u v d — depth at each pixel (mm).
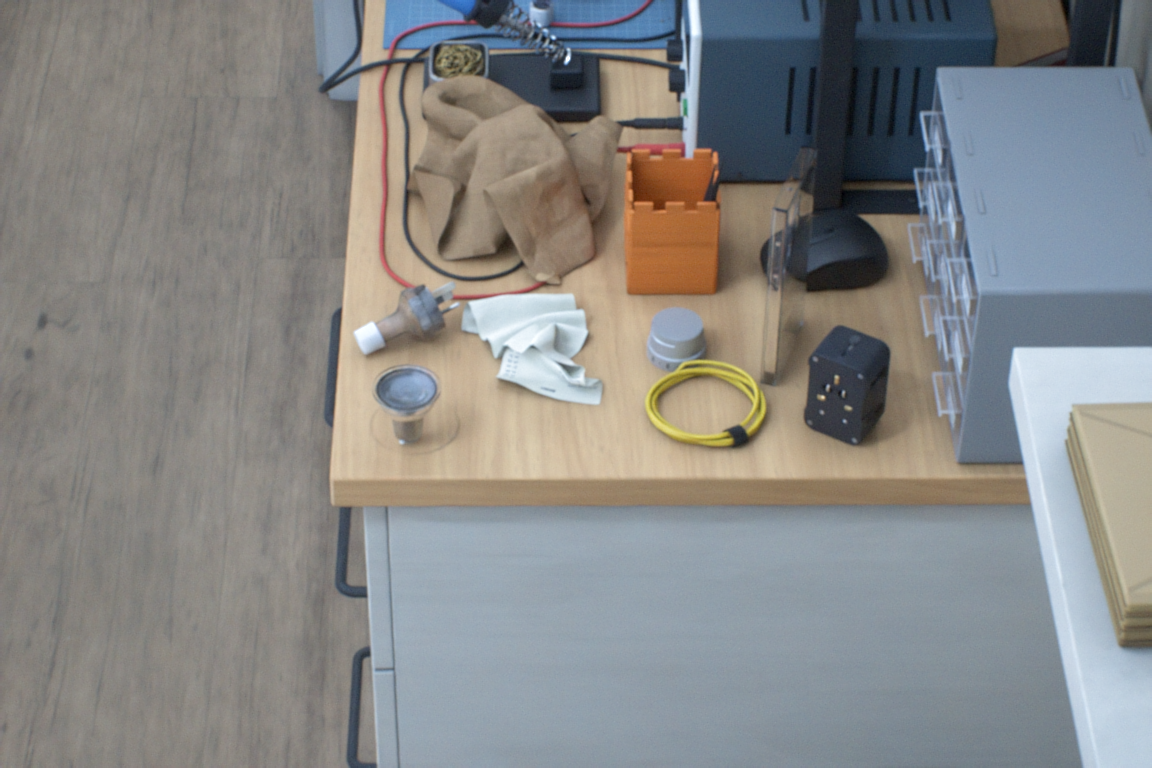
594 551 2115
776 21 2229
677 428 2080
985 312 1969
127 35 3877
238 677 2982
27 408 3299
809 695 2222
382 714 2235
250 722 2935
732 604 2154
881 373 2052
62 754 2900
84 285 3470
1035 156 2073
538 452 2071
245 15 3916
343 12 3675
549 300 2181
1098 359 1435
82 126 3718
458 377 2133
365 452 2070
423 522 2093
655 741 2255
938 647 2188
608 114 2389
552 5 2471
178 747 2908
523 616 2160
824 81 2204
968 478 2057
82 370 3351
